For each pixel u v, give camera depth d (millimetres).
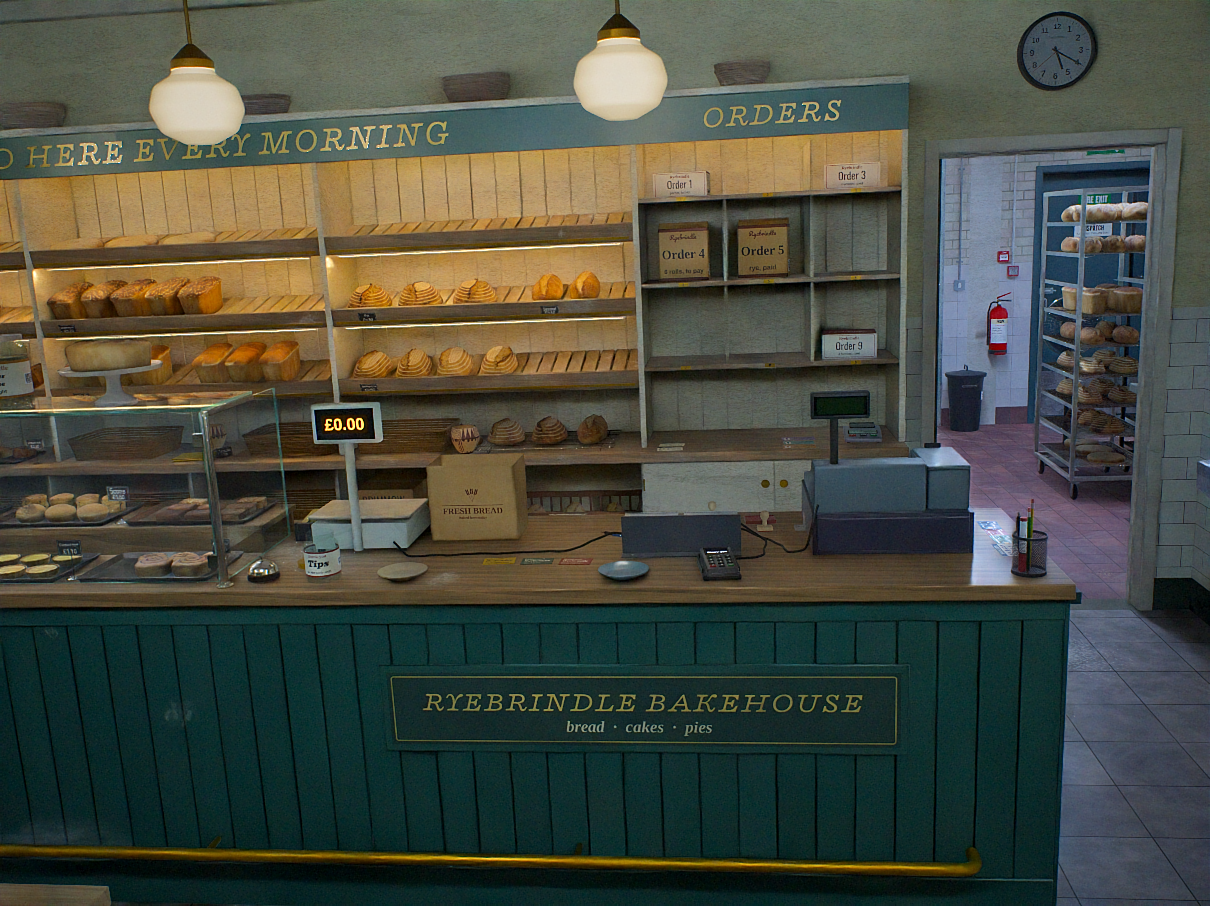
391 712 2826
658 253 4768
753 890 2828
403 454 4671
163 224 4982
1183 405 4687
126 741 2940
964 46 4478
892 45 4506
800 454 4388
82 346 2847
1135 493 4864
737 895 2836
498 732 2805
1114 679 4184
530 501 5083
